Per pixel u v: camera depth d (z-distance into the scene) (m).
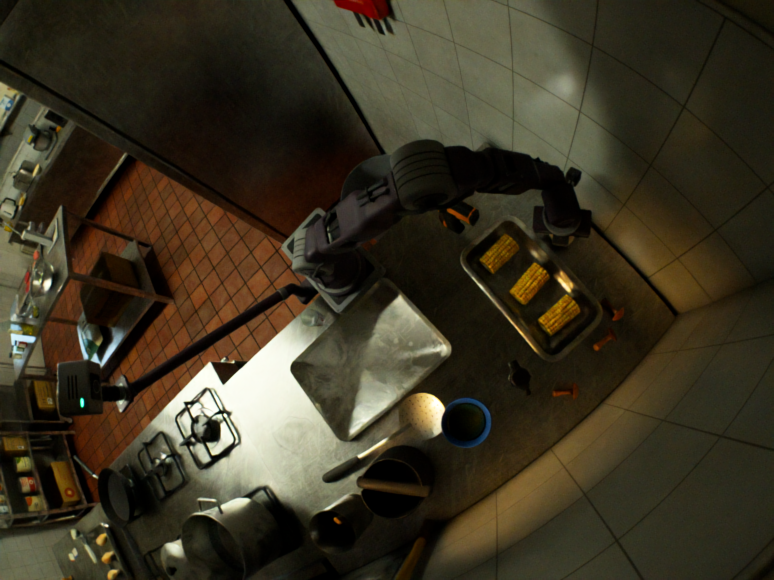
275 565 0.816
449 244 0.800
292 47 1.119
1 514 1.672
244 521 0.729
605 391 0.576
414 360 0.775
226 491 0.939
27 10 0.499
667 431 0.282
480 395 0.696
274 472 0.863
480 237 0.732
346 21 0.837
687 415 0.263
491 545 0.405
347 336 0.859
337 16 0.846
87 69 0.763
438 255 0.806
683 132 0.272
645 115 0.318
